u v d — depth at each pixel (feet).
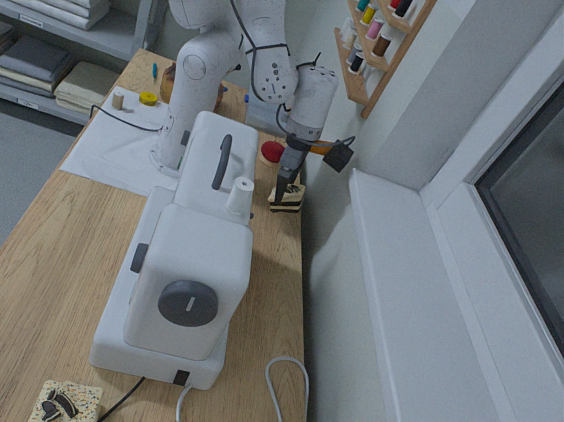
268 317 2.830
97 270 2.597
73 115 6.716
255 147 2.457
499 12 2.415
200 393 2.312
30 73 6.480
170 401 2.225
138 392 2.197
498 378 2.032
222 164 2.015
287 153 3.059
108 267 2.640
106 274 2.601
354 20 3.751
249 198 2.125
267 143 4.033
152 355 2.088
